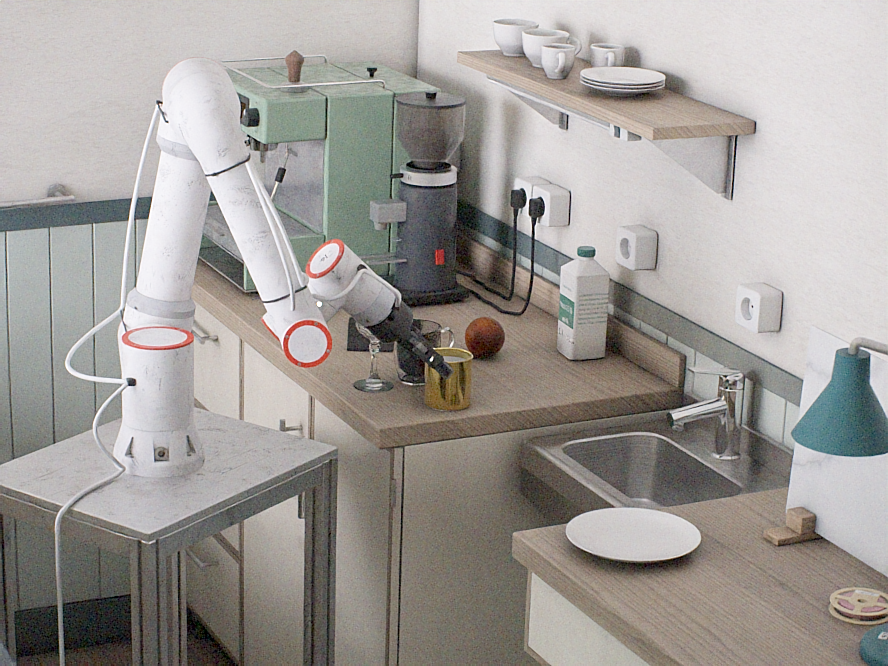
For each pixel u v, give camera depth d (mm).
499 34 4048
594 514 3226
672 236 3857
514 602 3834
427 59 4693
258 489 3421
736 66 3612
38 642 4728
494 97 4426
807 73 3429
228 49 4540
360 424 3675
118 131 4483
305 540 3626
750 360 3654
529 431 3743
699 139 3615
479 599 3798
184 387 3421
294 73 4279
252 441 3598
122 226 4544
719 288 3734
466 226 4596
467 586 3779
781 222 3542
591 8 4030
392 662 3757
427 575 3735
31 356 4535
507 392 3804
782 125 3509
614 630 2944
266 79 4399
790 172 3503
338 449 3856
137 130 4501
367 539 3779
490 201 4491
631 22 3905
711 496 3621
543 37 3924
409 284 4286
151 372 3388
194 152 3341
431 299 4278
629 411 3825
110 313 4588
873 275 3328
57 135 4425
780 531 3198
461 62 4087
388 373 3881
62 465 3458
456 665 3818
